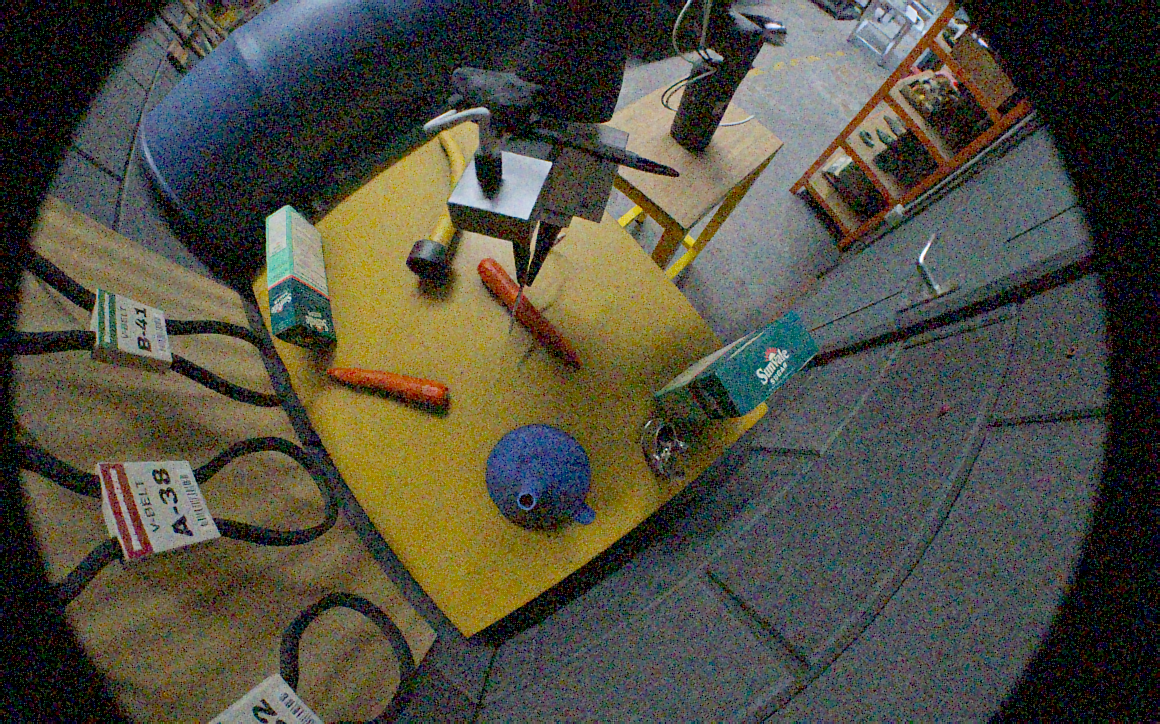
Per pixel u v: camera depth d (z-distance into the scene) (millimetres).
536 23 155
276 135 316
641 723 185
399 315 425
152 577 109
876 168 1006
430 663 322
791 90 1614
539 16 150
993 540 93
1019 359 144
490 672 396
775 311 1415
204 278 331
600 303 427
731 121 679
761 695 147
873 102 768
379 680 230
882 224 1166
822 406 443
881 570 161
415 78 382
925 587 119
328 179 459
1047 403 95
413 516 396
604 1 133
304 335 362
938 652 79
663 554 428
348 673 209
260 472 284
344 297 428
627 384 416
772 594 229
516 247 338
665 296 429
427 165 452
